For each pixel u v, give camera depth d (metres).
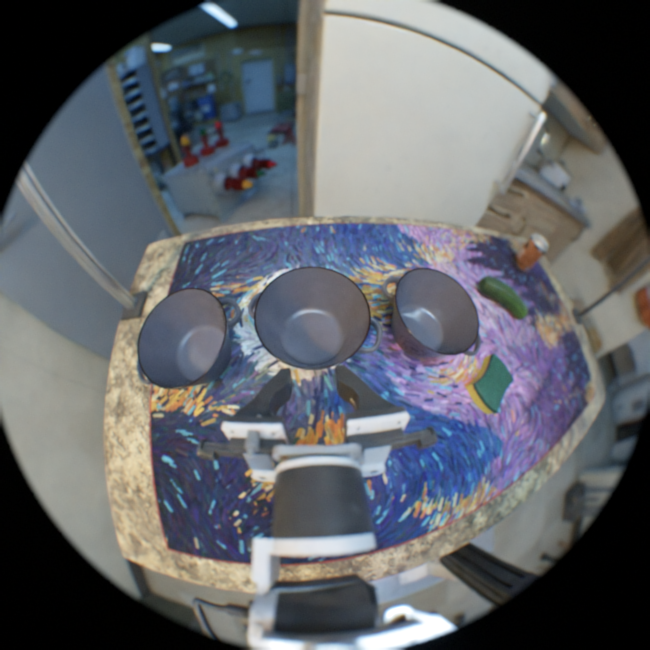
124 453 0.197
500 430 0.247
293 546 0.058
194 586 0.345
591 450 0.609
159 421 0.234
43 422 0.257
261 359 0.295
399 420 0.125
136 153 0.678
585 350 0.329
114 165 0.530
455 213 0.641
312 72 0.351
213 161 1.143
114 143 0.464
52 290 0.342
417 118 0.348
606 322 0.585
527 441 0.231
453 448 0.240
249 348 0.301
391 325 0.323
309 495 0.080
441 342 0.310
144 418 0.232
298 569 0.150
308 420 0.259
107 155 0.456
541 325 0.356
